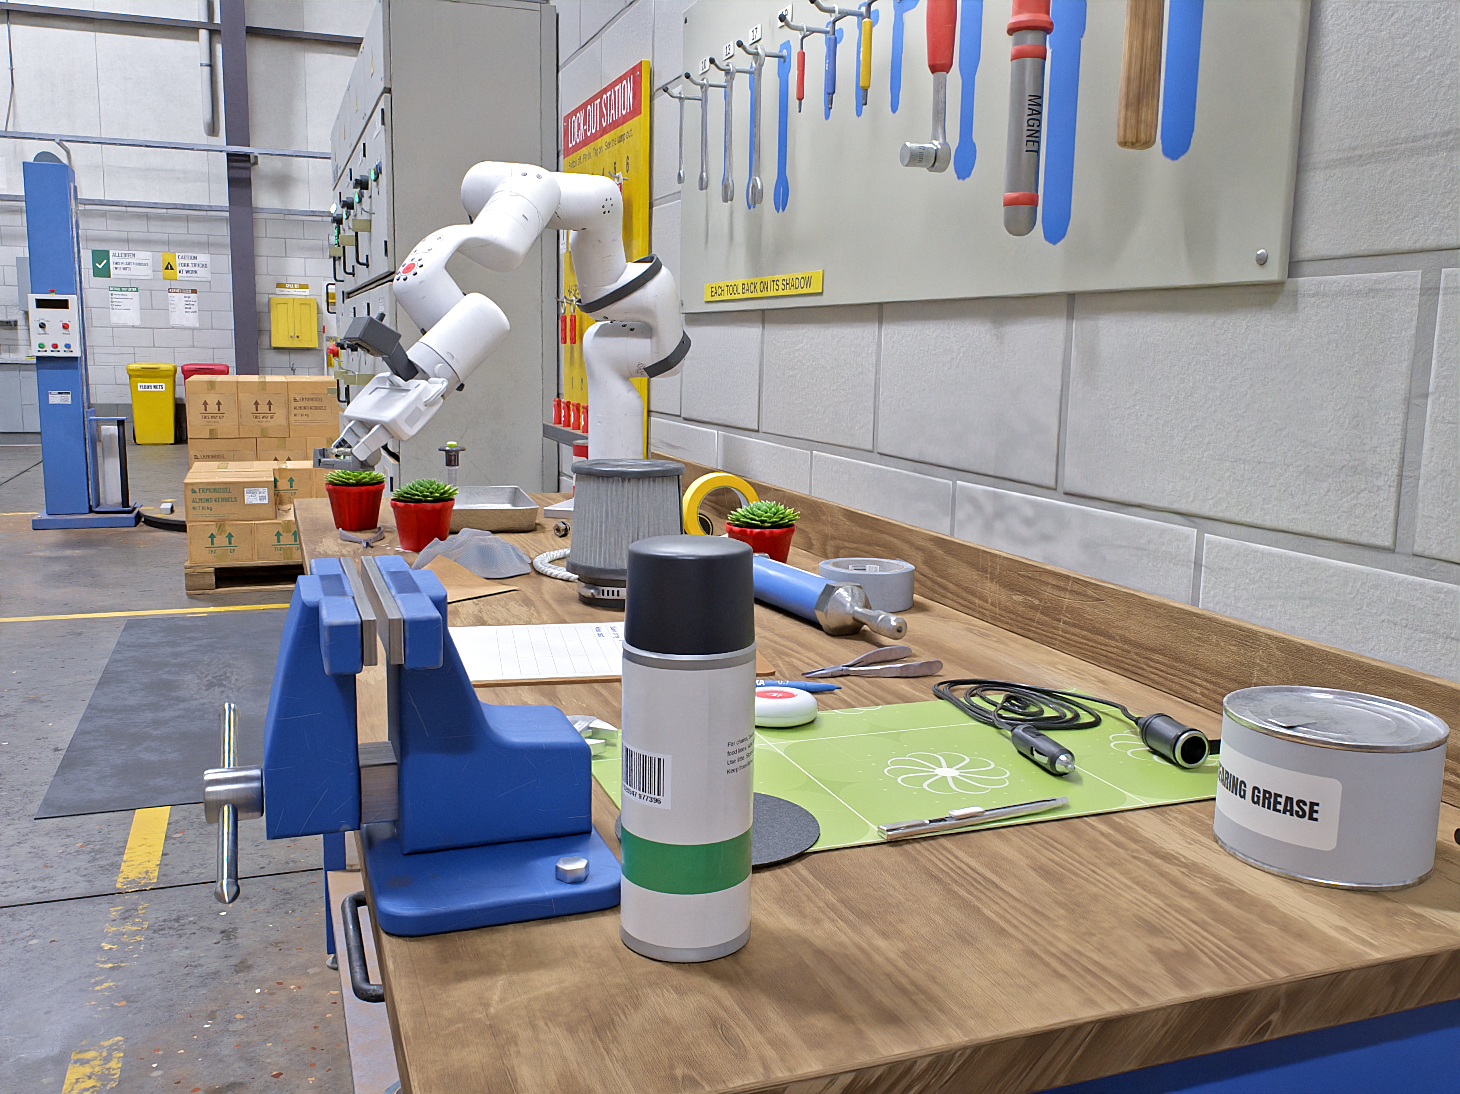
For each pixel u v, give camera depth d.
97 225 13.713
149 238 13.908
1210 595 1.068
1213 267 1.034
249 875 2.810
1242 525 1.032
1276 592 0.998
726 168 1.962
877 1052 0.530
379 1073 1.717
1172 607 1.085
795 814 0.785
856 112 1.632
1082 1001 0.575
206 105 13.773
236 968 2.396
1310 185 0.950
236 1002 2.274
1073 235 1.210
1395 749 0.686
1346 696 0.793
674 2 2.348
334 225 5.266
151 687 4.275
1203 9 1.034
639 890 0.605
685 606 0.577
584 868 0.660
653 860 0.598
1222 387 1.045
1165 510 1.119
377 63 3.232
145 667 4.530
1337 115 0.924
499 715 0.745
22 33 13.198
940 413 1.483
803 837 0.748
